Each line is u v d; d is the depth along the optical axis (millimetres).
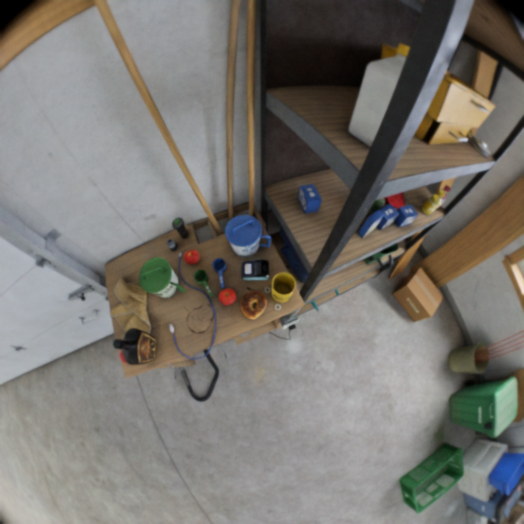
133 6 136
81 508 755
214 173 767
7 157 230
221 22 267
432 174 358
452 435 1171
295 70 429
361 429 1302
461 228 1290
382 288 1734
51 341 1090
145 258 870
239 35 318
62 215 531
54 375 1344
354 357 1523
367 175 309
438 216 857
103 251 810
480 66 284
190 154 638
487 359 1123
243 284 830
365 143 358
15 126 190
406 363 1486
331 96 461
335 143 357
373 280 1761
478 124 350
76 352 1462
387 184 328
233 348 1552
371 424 1312
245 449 1261
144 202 720
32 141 265
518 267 872
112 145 456
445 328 1583
